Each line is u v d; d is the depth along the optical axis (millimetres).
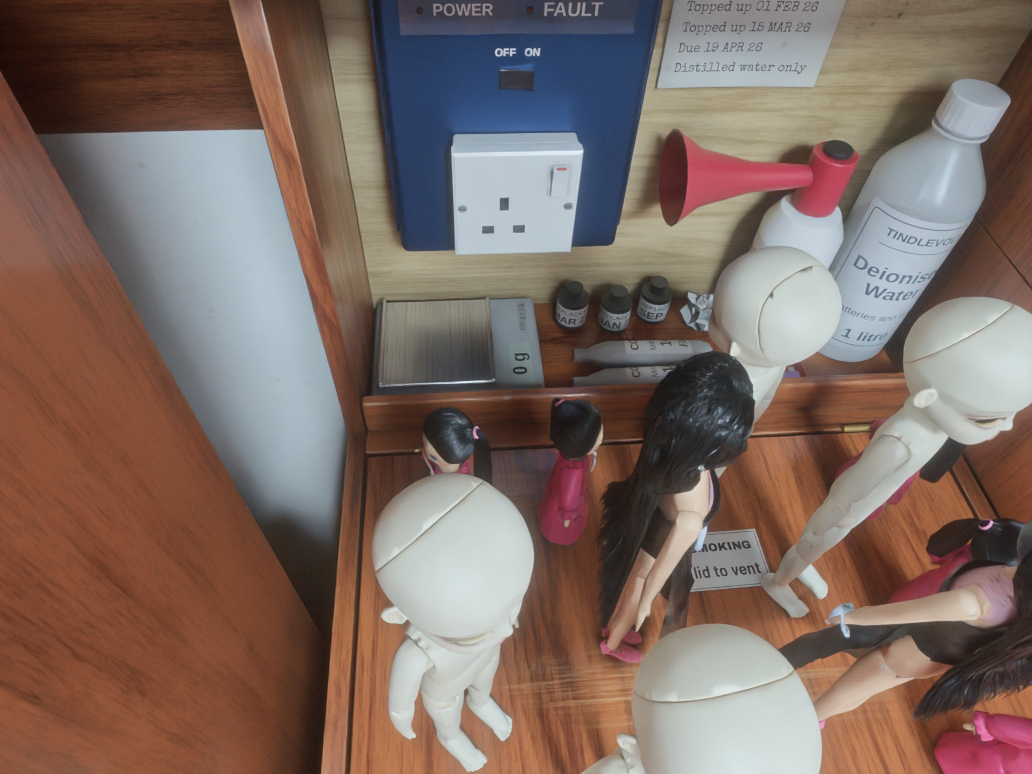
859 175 580
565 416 424
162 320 683
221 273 663
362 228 584
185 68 554
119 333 253
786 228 543
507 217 480
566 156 445
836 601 493
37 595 198
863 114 534
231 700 353
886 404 600
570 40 411
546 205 475
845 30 480
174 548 293
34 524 198
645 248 627
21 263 197
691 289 674
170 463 293
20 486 192
